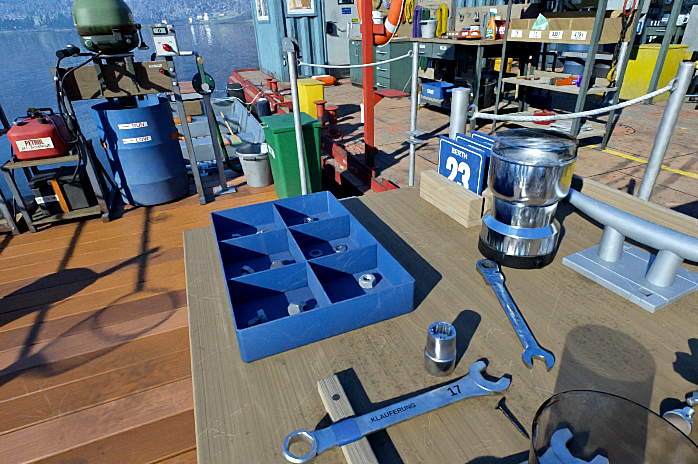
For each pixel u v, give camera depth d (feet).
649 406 1.137
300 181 8.405
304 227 1.937
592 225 2.092
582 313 1.493
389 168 10.781
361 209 2.374
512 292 1.621
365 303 1.416
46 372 4.822
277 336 1.329
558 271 1.738
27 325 5.620
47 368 4.878
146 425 4.128
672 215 1.816
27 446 3.970
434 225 2.159
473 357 1.324
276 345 1.344
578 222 2.127
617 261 1.730
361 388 1.230
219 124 21.428
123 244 7.586
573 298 1.573
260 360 1.348
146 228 8.145
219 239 2.080
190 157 8.720
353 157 11.244
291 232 1.922
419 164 10.980
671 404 1.140
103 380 4.676
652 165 4.178
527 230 1.696
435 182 2.305
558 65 27.588
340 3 24.822
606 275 1.643
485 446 1.051
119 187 8.958
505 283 1.676
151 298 6.053
